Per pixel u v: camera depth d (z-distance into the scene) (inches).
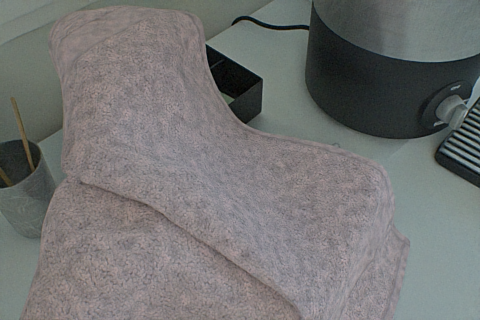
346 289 15.09
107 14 15.24
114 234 10.94
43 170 16.65
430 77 18.34
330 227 13.88
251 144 16.44
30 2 19.08
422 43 17.22
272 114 23.27
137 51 13.79
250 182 14.45
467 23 16.59
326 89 21.54
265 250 12.12
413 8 16.31
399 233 17.88
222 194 12.63
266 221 13.34
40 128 23.70
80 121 12.63
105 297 10.42
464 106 18.91
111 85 13.14
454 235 18.27
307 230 13.80
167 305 11.35
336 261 13.38
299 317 13.04
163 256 10.87
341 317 14.99
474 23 16.68
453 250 17.80
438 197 19.58
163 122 13.65
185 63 15.43
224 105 17.28
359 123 21.19
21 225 17.39
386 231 16.76
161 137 13.28
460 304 16.29
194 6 27.93
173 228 11.18
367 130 21.26
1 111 21.47
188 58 15.73
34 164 18.17
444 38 16.98
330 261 13.31
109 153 11.89
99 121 12.44
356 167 15.52
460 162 20.19
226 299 11.45
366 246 15.54
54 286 10.53
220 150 15.02
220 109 16.82
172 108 14.04
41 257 11.17
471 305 16.27
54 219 11.33
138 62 13.66
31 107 22.63
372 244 15.81
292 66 26.06
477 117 22.11
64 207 11.50
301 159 15.79
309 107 23.63
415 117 20.11
